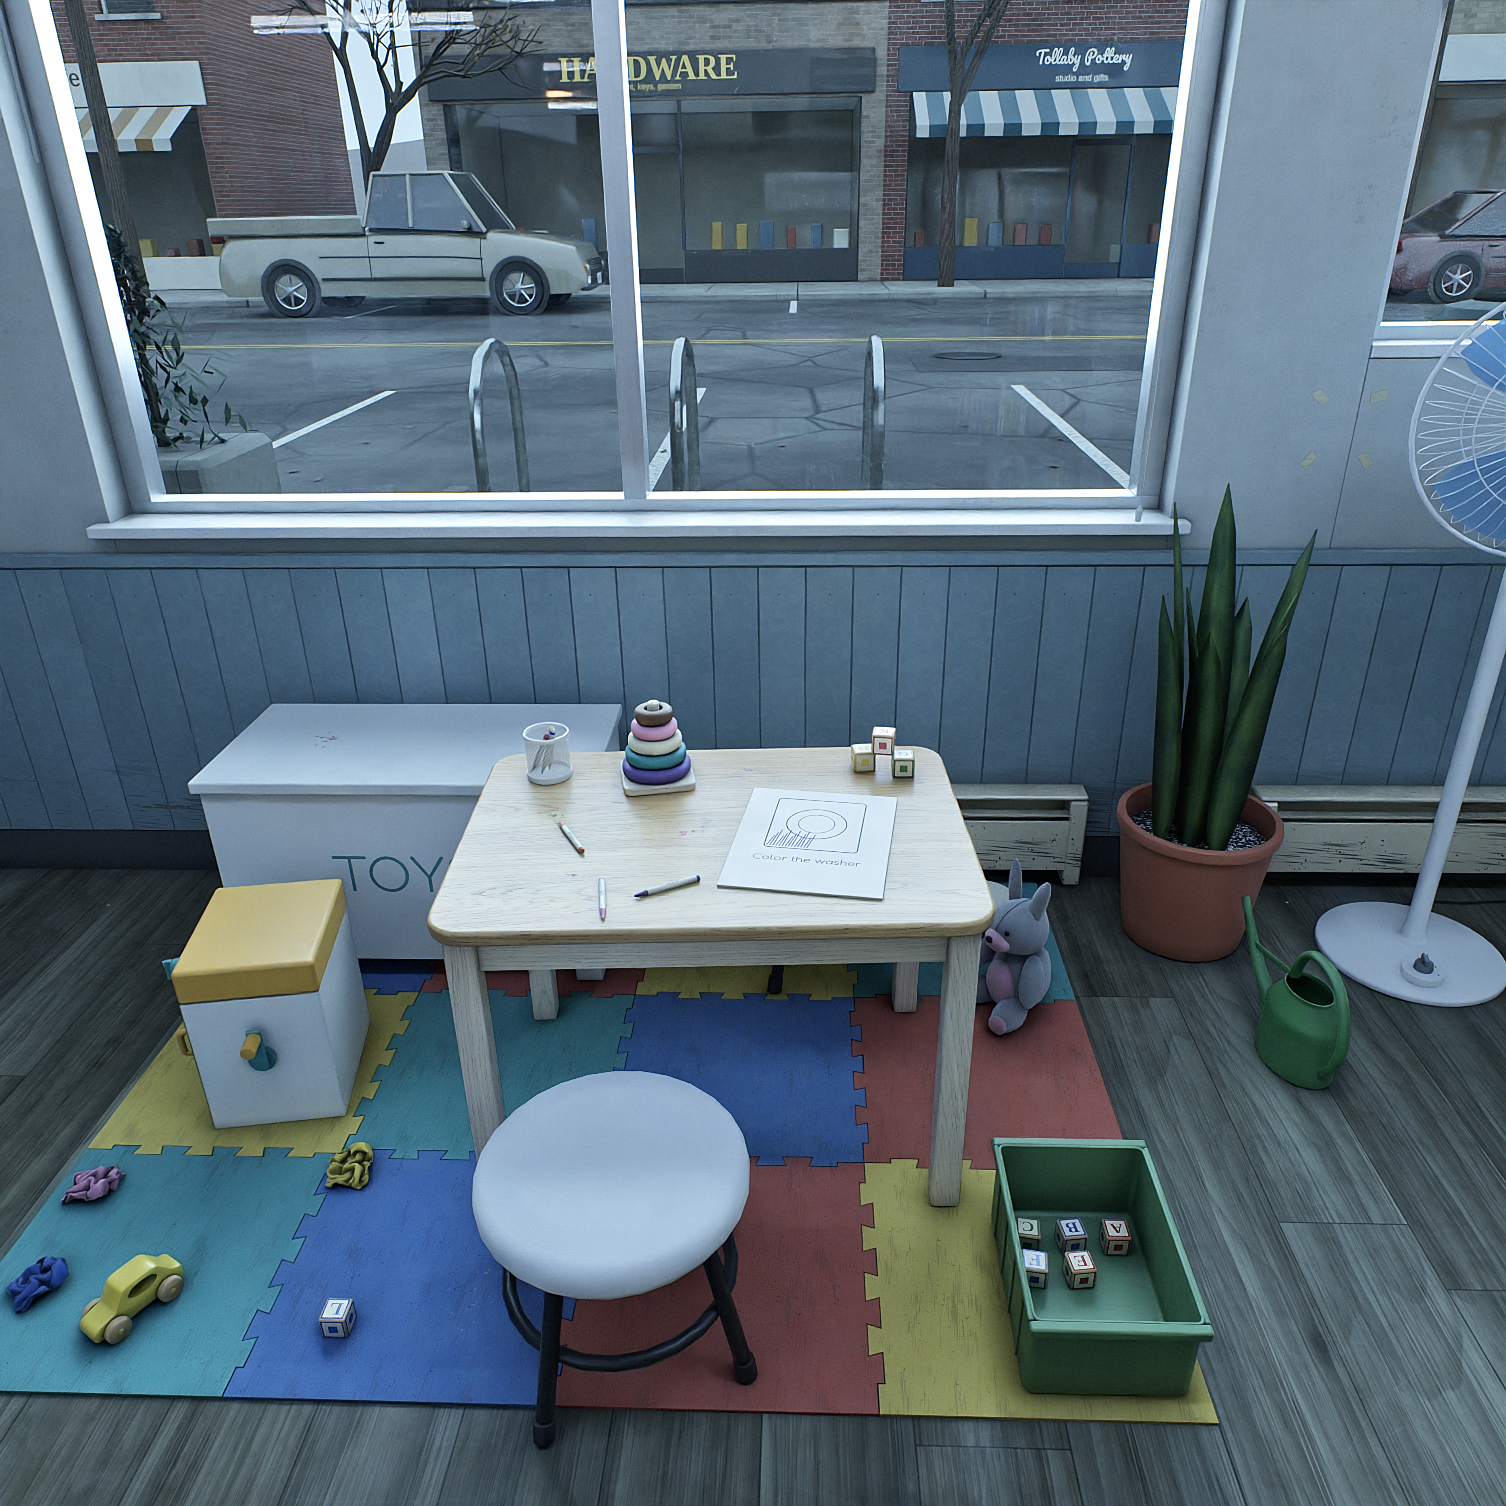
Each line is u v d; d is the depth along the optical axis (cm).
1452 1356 143.4
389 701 233.3
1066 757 233.1
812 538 215.9
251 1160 175.1
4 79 190.3
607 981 214.1
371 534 215.2
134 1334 148.2
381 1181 170.9
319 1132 180.2
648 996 209.9
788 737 233.5
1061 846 235.3
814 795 171.6
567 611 223.4
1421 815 230.4
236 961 170.4
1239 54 179.7
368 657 229.2
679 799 171.9
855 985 212.0
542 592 221.9
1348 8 176.5
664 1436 135.5
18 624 229.0
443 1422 137.5
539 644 226.7
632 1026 202.3
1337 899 236.5
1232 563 202.5
